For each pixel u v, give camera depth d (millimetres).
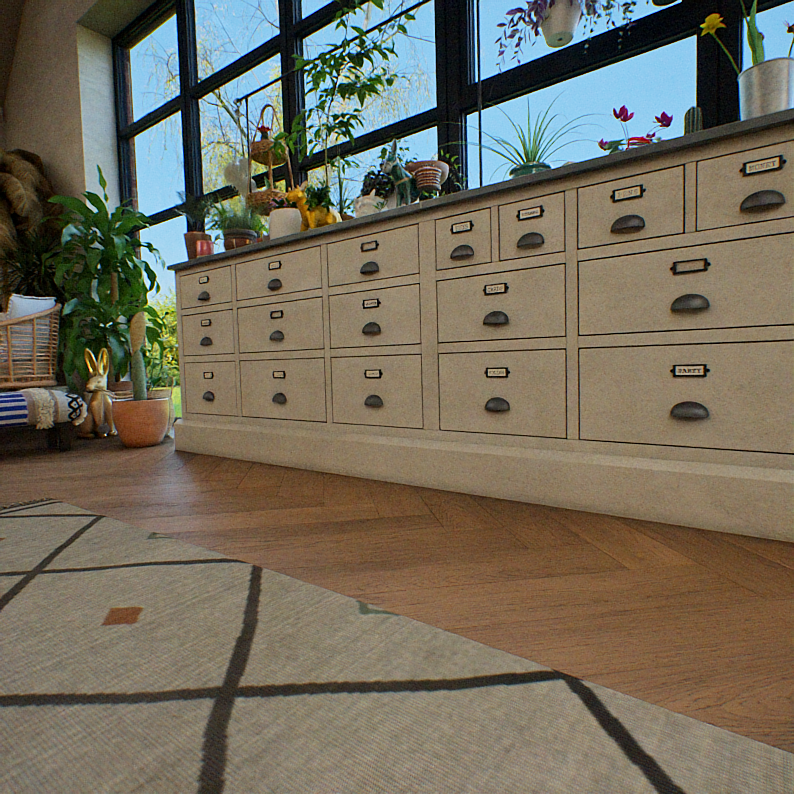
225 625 770
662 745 510
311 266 1881
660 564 963
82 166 3519
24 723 567
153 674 652
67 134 3627
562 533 1147
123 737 542
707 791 455
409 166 1824
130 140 3737
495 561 999
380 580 926
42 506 1477
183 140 3179
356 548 1089
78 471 2001
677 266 1176
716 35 1518
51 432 2624
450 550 1063
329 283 1832
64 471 2009
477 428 1511
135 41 3639
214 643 721
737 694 591
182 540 1170
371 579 932
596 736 525
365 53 1941
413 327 1626
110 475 1909
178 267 2354
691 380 1173
